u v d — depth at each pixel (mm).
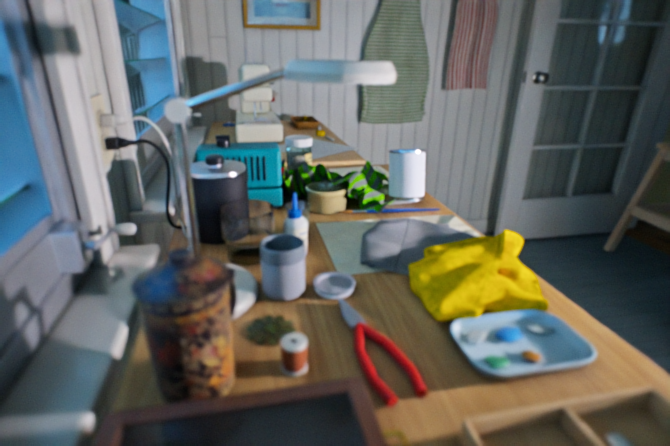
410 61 2109
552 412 372
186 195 505
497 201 2591
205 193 686
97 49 706
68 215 557
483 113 2347
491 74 2270
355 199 963
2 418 367
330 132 1755
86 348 453
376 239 712
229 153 819
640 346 1628
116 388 691
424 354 471
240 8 1890
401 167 903
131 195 826
